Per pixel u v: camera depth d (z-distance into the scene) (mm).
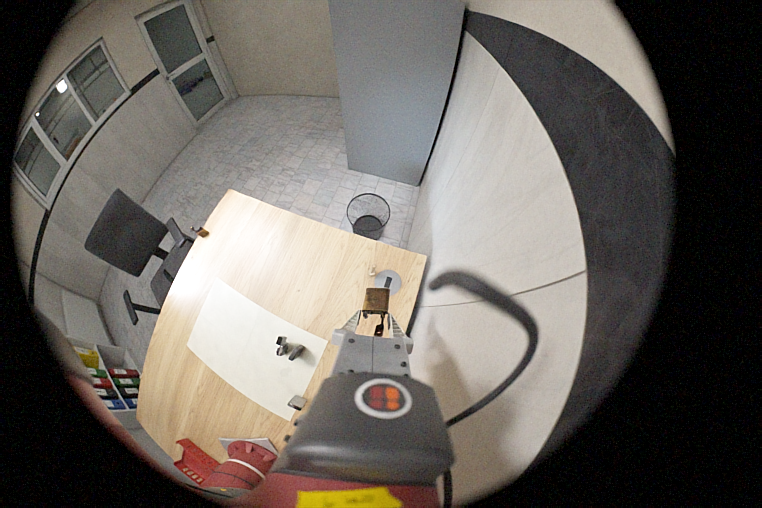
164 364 319
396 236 1306
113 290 1061
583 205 71
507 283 151
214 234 615
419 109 961
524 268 131
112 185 1274
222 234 613
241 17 1614
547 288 90
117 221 535
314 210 1483
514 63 187
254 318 452
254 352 394
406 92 908
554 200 110
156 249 828
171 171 2028
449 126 751
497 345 117
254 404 296
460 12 458
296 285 504
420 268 499
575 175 84
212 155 2050
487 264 211
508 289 145
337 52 844
